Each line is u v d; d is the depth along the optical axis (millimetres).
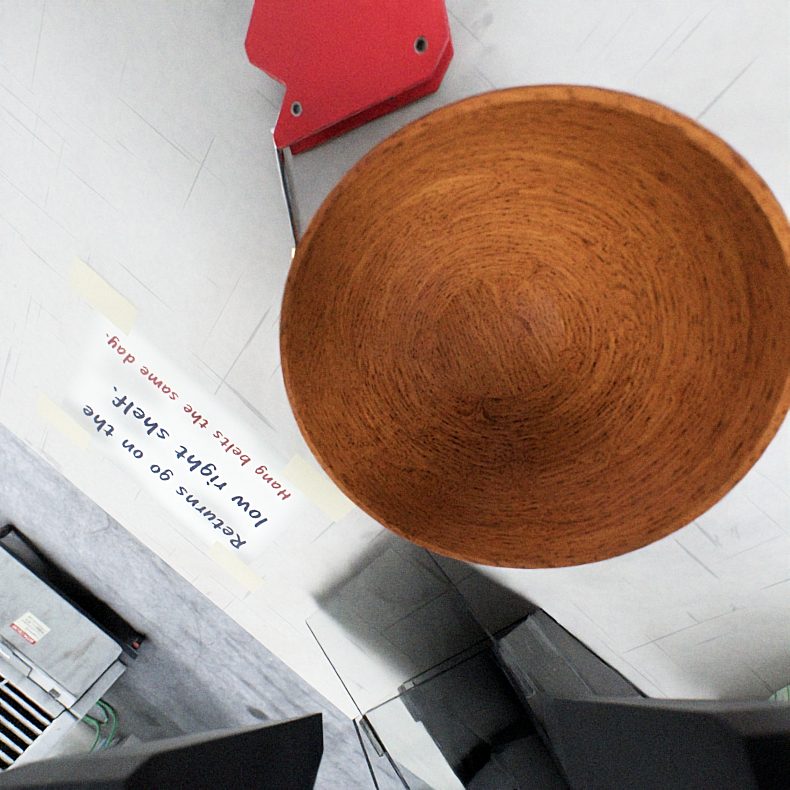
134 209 165
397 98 119
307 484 194
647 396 111
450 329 137
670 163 75
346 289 117
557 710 101
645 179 83
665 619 165
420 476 135
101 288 185
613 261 106
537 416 135
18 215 184
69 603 2057
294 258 95
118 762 58
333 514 197
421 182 97
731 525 142
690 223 84
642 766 70
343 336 126
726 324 88
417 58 106
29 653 1845
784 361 76
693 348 98
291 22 111
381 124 126
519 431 137
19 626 1884
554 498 123
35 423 243
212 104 139
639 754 71
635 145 76
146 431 215
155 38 136
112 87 147
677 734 62
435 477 136
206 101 139
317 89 116
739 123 102
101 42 142
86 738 3044
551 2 104
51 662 1870
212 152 146
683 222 85
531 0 105
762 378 81
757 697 166
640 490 106
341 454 124
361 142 130
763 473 132
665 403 106
